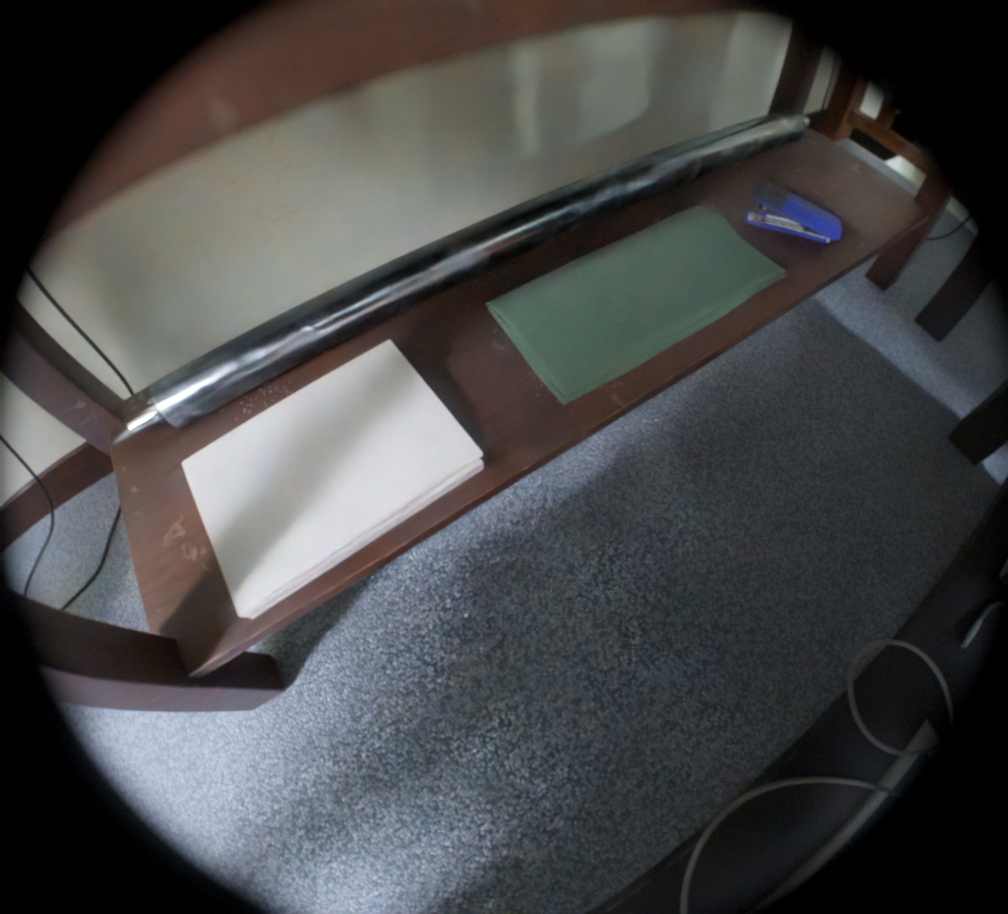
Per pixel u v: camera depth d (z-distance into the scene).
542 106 0.639
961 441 0.608
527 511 0.608
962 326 0.739
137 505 0.436
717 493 0.608
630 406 0.473
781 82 0.715
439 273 0.515
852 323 0.744
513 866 0.422
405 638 0.538
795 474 0.615
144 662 0.316
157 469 0.456
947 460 0.613
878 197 0.639
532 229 0.544
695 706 0.488
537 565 0.573
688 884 0.287
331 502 0.403
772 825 0.305
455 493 0.429
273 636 0.543
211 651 0.367
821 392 0.678
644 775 0.459
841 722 0.336
